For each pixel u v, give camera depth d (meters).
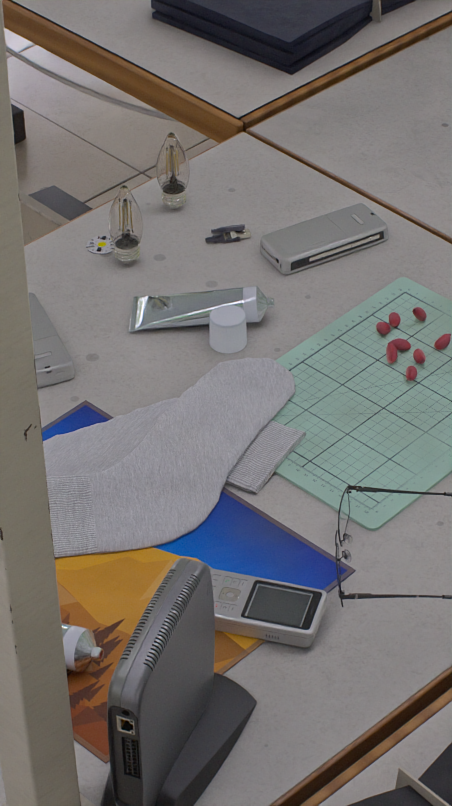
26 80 3.783
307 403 1.830
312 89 2.274
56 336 1.890
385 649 1.594
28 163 3.553
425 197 2.092
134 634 1.390
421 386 1.845
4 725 1.369
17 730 1.356
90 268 2.006
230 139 2.188
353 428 1.801
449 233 2.040
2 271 1.121
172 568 1.443
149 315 1.922
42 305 1.960
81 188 3.486
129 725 1.391
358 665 1.582
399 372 1.862
